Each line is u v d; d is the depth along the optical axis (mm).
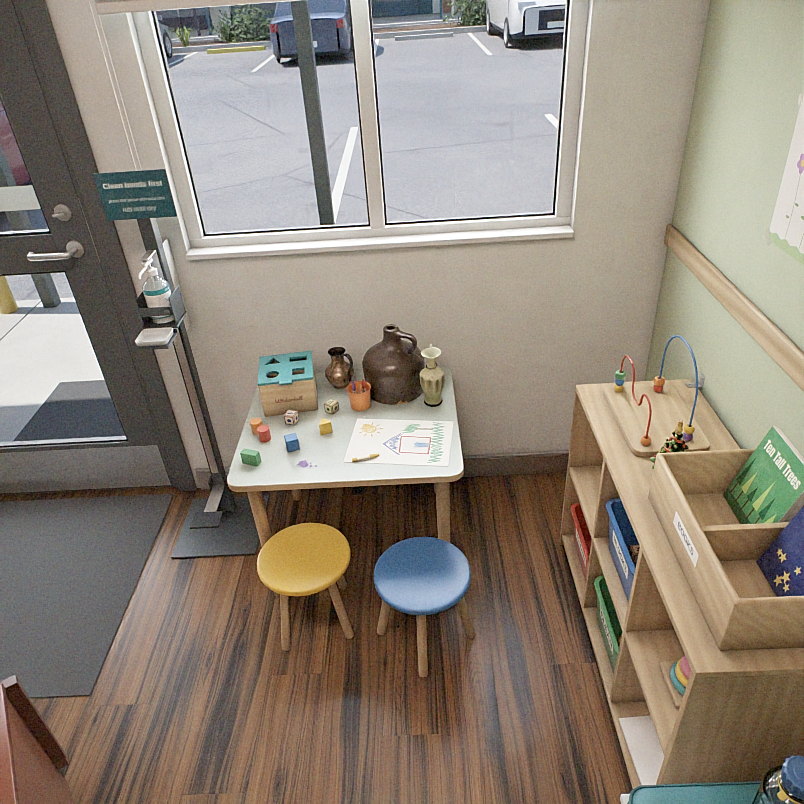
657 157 1892
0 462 2523
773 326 1437
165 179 1770
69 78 1769
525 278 2101
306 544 1915
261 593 2137
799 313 1356
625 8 1685
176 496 2561
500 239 2005
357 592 2116
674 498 1327
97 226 1985
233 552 2284
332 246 2018
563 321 2187
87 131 1848
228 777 1655
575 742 1674
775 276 1439
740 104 1551
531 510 2377
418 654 1811
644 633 1532
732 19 1567
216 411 2388
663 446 1523
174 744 1735
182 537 2361
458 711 1762
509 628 1968
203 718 1790
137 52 1747
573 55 1781
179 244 2034
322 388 2178
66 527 2446
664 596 1260
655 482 1431
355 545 2287
